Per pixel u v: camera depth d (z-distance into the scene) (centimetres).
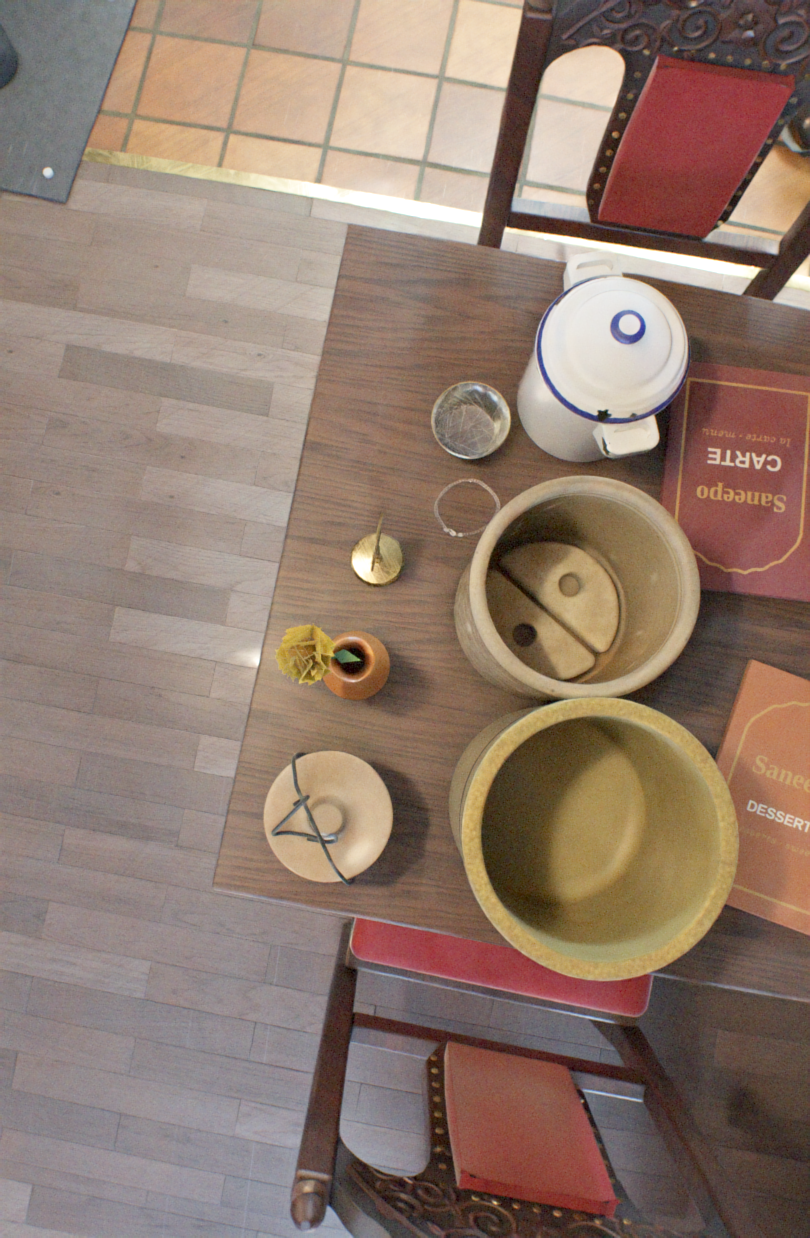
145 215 178.3
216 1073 161.8
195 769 167.3
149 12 183.2
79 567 171.1
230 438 173.7
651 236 118.9
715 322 98.2
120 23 181.4
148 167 179.3
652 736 75.2
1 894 165.0
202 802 166.7
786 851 91.6
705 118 95.6
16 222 178.2
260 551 171.5
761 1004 163.1
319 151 179.8
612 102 181.1
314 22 182.8
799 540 94.9
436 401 93.5
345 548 95.6
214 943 164.2
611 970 69.4
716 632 94.7
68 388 174.7
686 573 75.2
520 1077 99.7
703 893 71.3
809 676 94.3
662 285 98.6
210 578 171.0
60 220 178.2
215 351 175.5
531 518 84.1
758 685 93.3
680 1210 159.4
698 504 95.2
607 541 88.5
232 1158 160.3
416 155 179.8
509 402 97.2
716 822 71.4
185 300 176.5
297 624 94.8
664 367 80.8
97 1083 161.6
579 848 91.2
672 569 77.7
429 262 98.8
